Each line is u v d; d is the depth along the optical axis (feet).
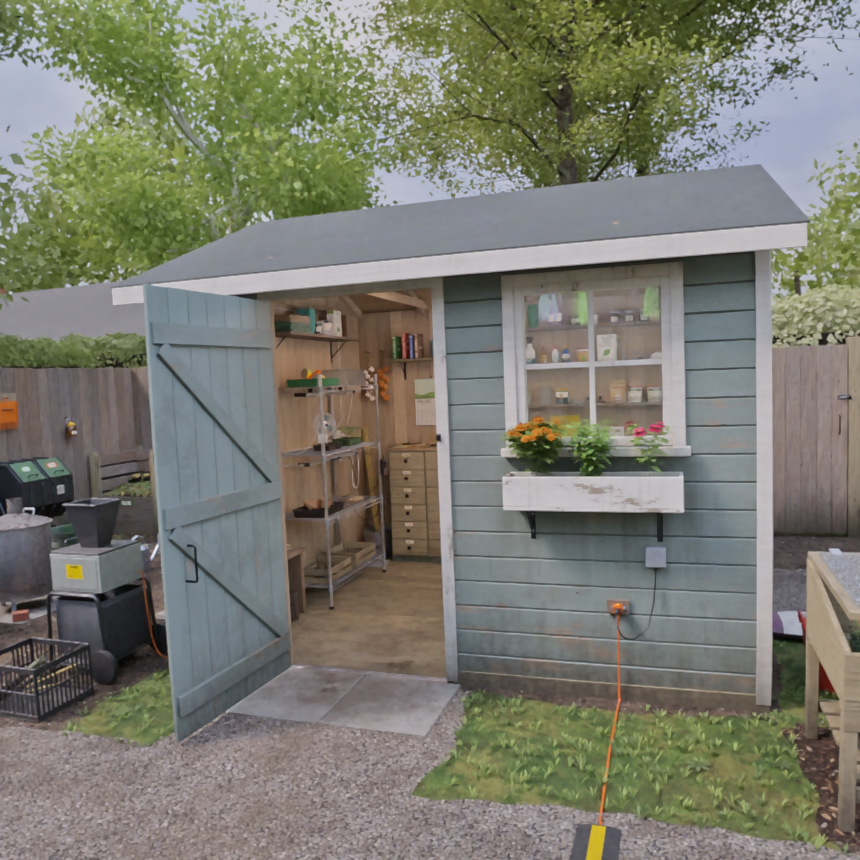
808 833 7.561
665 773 9.043
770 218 9.647
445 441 11.691
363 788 9.001
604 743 9.873
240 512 11.603
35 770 9.642
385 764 9.561
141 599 13.550
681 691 10.887
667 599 10.866
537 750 9.770
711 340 10.384
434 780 9.131
